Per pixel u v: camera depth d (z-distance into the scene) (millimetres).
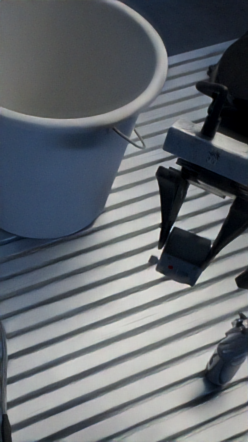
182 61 1333
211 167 592
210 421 888
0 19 972
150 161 1158
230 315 985
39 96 1095
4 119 801
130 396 889
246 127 646
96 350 928
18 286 984
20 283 987
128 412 875
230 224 661
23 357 914
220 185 632
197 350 943
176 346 939
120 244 1043
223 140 588
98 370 922
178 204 717
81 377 914
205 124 584
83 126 798
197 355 946
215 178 633
